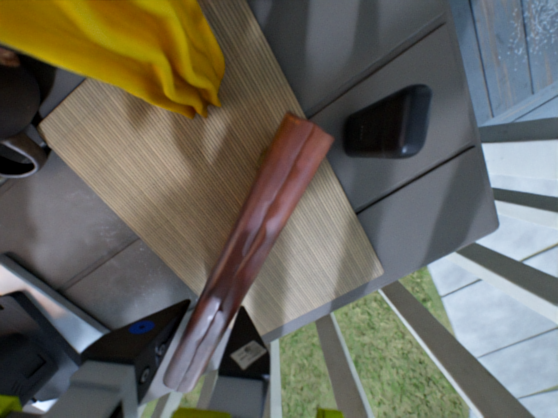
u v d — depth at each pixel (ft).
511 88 2.150
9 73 0.408
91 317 0.803
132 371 0.284
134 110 0.536
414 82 0.542
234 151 0.580
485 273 0.848
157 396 1.023
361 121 0.455
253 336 0.371
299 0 0.475
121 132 0.555
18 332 0.743
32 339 0.757
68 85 0.525
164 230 0.664
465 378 0.607
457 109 0.568
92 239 0.686
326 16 0.487
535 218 0.944
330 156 0.606
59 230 0.671
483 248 0.902
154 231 0.665
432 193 0.657
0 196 0.626
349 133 0.529
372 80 0.538
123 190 0.613
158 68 0.270
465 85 0.559
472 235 0.717
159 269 0.736
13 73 0.415
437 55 0.521
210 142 0.570
